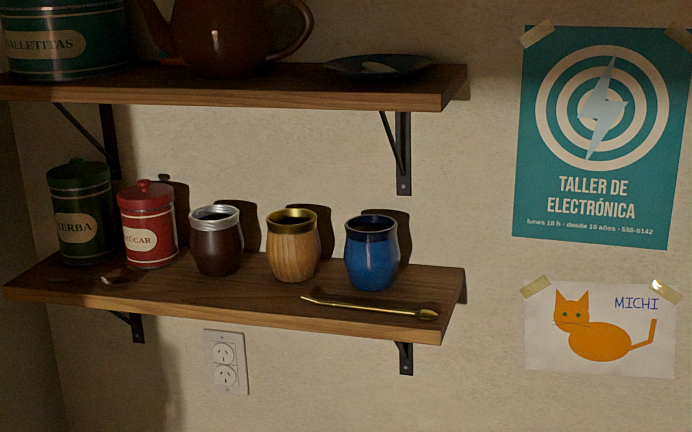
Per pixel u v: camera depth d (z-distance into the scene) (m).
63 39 1.052
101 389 1.478
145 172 1.290
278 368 1.348
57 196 1.212
